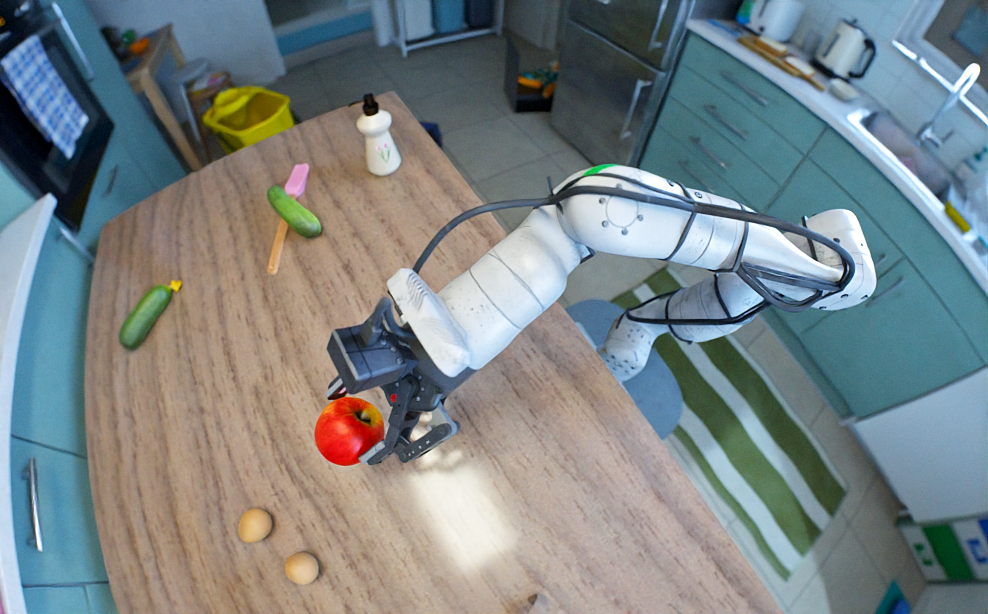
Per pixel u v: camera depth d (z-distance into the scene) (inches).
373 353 9.40
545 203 11.58
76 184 23.46
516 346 21.55
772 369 51.63
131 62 45.58
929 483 29.62
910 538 32.86
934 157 31.33
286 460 16.95
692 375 50.60
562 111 71.98
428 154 30.25
